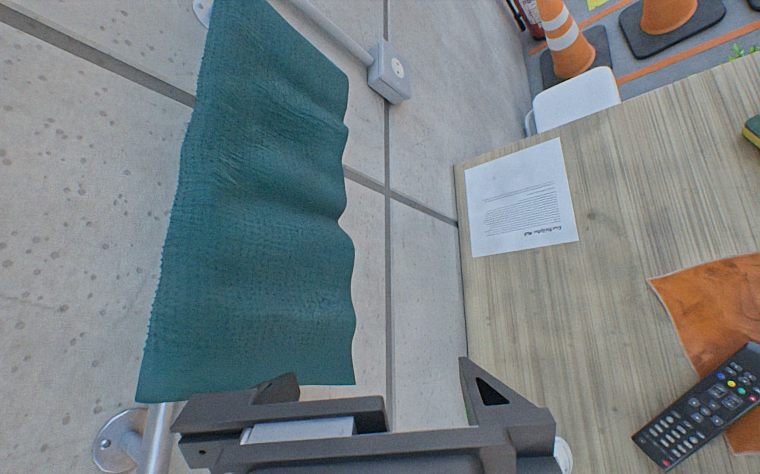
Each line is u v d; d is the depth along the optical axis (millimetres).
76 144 269
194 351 228
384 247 537
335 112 393
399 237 573
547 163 637
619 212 540
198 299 232
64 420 233
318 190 334
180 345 222
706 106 495
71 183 262
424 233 636
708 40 1192
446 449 108
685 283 467
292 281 296
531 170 655
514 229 652
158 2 343
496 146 1063
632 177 538
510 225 660
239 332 252
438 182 720
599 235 552
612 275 528
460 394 617
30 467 218
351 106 547
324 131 362
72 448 234
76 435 236
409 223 605
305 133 349
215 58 289
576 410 521
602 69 1097
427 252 631
